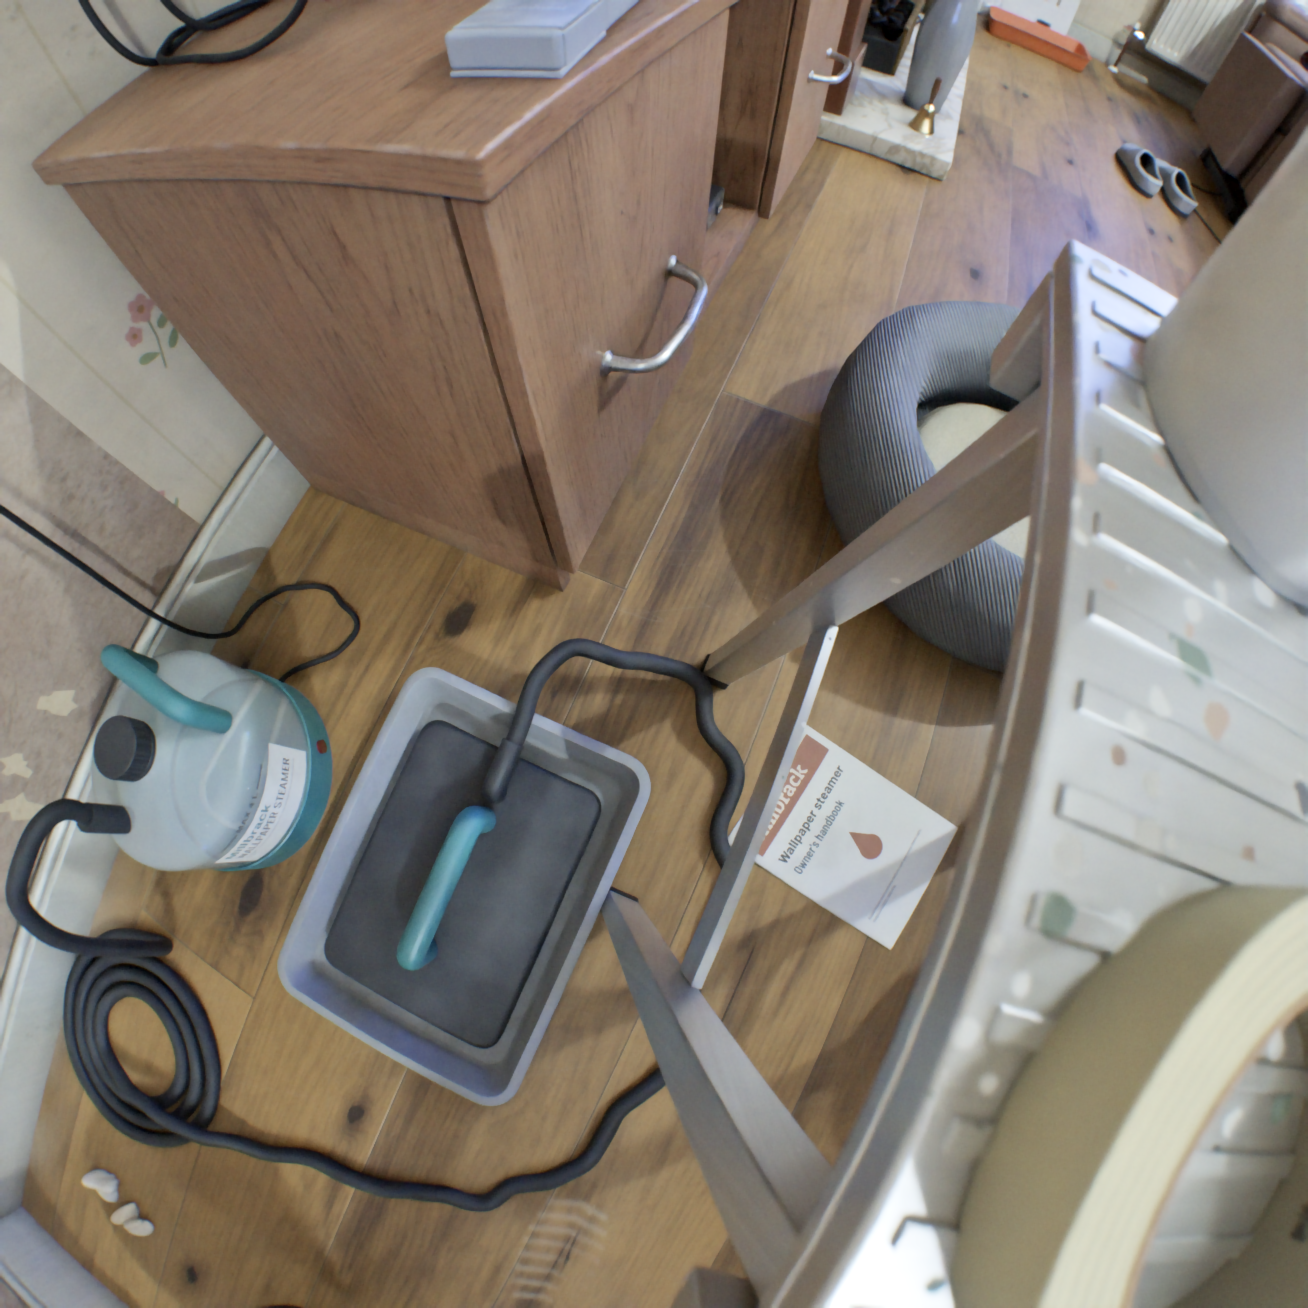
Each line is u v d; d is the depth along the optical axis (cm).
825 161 91.9
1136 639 8.9
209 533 54.2
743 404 71.1
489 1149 44.5
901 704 59.4
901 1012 49.3
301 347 35.1
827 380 72.9
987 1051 6.9
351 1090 45.7
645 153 30.1
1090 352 11.4
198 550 53.5
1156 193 102.3
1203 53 111.2
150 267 30.9
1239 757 8.3
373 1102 45.4
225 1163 41.3
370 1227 40.5
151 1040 45.2
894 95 96.7
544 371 32.0
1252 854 7.7
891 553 25.6
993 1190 5.7
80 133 21.1
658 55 23.0
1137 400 11.0
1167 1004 5.4
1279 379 7.1
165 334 40.4
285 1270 37.3
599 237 30.3
